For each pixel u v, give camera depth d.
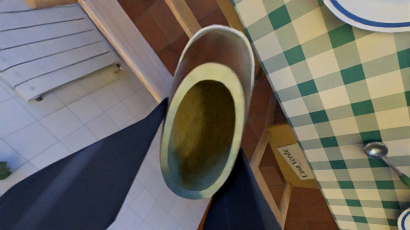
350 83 0.258
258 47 0.282
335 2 0.202
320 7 0.225
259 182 0.618
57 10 1.027
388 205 0.349
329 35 0.237
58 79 0.946
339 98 0.276
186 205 1.528
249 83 0.085
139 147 0.061
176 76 0.085
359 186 0.351
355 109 0.275
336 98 0.278
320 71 0.265
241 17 0.268
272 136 0.740
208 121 0.170
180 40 1.177
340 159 0.335
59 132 0.995
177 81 0.081
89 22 1.153
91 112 1.145
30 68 0.870
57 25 1.007
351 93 0.265
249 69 0.087
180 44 1.194
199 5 1.004
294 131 0.342
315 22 0.235
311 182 0.796
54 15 1.008
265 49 0.280
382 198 0.345
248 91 0.083
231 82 0.076
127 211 1.159
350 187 0.362
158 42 1.256
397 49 0.218
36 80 0.876
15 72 0.832
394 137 0.275
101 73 1.257
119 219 1.113
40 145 0.922
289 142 0.722
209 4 0.980
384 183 0.326
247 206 0.093
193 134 0.164
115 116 1.256
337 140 0.316
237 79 0.075
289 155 0.754
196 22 0.422
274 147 0.769
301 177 0.797
